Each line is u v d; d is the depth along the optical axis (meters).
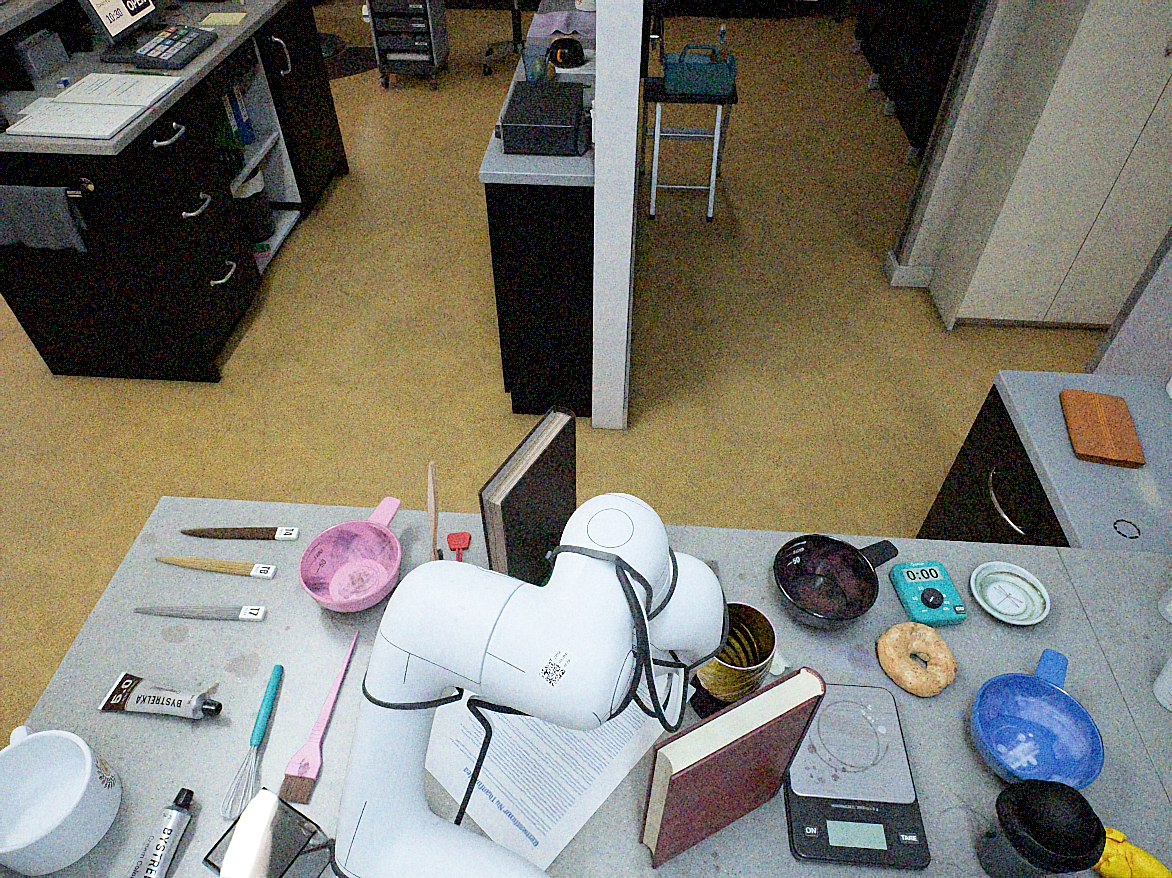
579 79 2.404
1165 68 2.185
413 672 0.505
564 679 0.470
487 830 0.809
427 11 4.583
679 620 0.617
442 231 3.407
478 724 0.893
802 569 1.033
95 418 2.556
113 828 0.813
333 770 0.856
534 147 2.006
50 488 2.338
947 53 3.477
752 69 4.786
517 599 0.499
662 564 0.530
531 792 0.838
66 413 2.573
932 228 2.931
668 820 0.689
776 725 0.656
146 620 0.991
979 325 2.919
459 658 0.489
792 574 1.028
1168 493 1.236
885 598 1.015
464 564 0.532
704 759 0.627
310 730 0.888
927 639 0.944
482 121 4.235
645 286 3.103
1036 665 0.947
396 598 0.514
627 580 0.493
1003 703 0.894
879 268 3.197
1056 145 2.361
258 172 3.099
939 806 0.829
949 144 2.700
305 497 2.313
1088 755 0.830
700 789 0.673
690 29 5.317
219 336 2.674
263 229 3.208
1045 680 0.870
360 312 2.978
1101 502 1.223
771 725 0.649
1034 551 1.069
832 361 2.767
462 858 0.537
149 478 2.367
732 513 2.269
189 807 0.828
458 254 3.273
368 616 0.995
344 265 3.212
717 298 3.044
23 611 2.033
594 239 2.026
